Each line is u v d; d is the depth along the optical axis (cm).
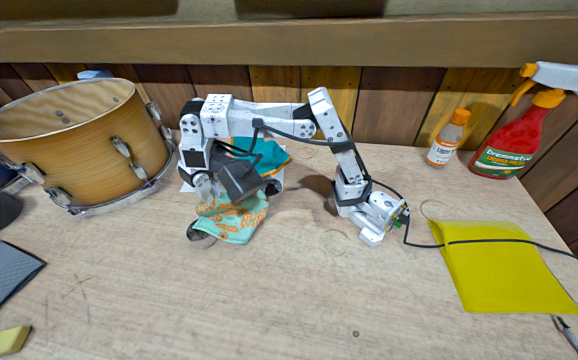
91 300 34.6
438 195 45.4
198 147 26.1
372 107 53.0
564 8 35.5
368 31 38.8
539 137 40.3
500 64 38.4
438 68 44.6
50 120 50.1
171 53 48.7
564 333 28.5
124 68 59.0
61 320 32.9
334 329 30.2
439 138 46.5
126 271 37.7
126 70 59.3
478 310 30.7
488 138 44.7
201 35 44.8
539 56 36.6
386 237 39.4
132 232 43.2
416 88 48.1
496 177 46.9
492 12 37.2
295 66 49.8
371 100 51.9
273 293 33.9
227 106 25.1
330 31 39.9
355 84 50.1
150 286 35.7
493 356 27.3
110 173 42.9
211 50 46.5
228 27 42.8
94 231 43.9
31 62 58.1
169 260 38.6
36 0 51.2
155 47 48.5
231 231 40.2
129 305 33.8
